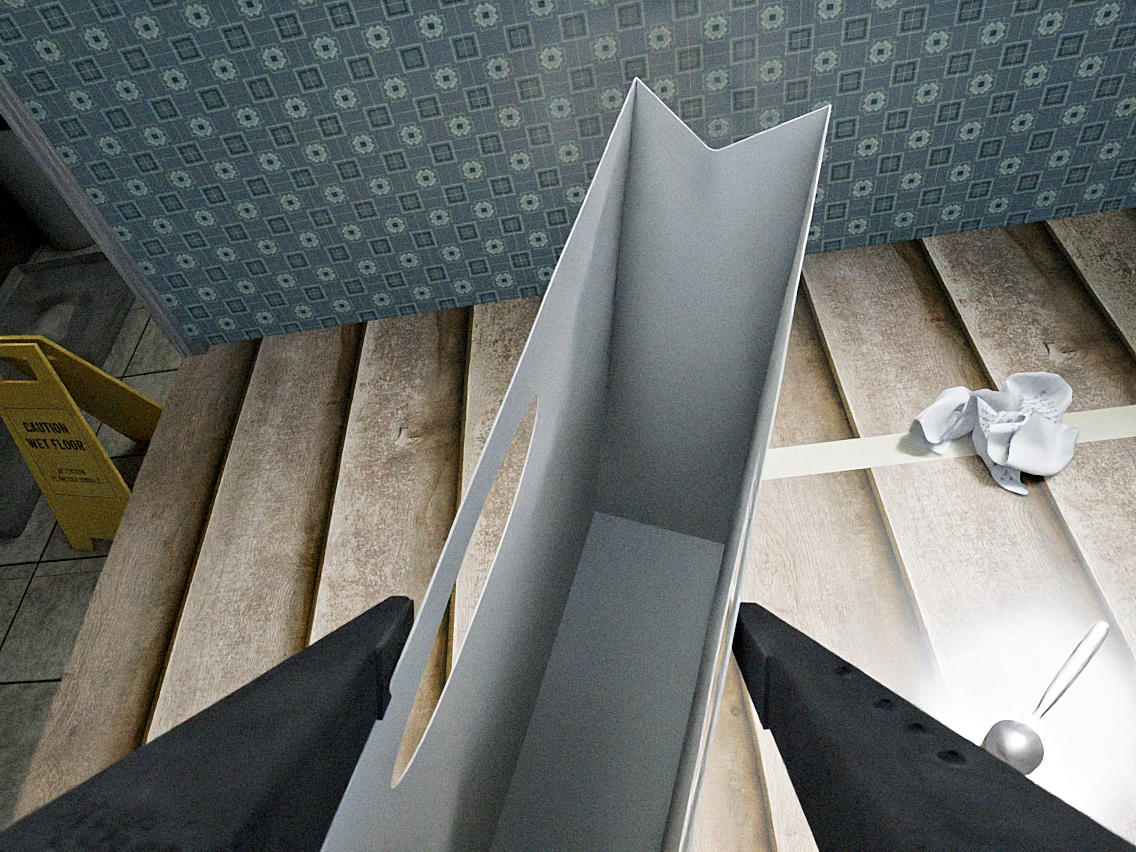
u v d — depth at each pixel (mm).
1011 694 677
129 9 814
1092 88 890
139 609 906
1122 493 772
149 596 915
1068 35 843
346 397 1062
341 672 124
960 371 902
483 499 181
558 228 1034
